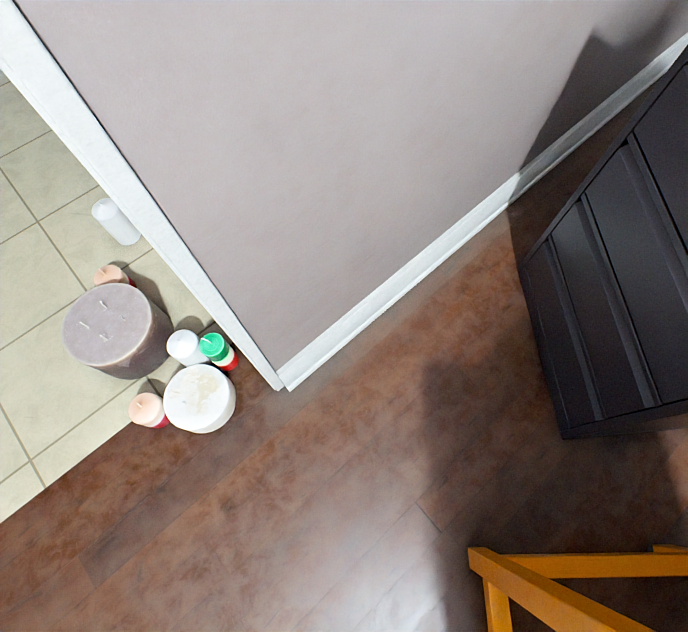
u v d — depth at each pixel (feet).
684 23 4.052
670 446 3.162
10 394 3.314
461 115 2.132
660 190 2.057
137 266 3.755
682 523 2.962
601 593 2.801
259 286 1.950
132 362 3.079
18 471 3.095
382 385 3.340
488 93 2.166
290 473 3.088
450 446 3.161
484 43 1.791
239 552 2.893
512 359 3.423
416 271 3.476
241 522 2.964
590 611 1.429
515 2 1.730
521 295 3.645
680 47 4.458
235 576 2.839
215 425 3.095
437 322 3.548
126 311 3.087
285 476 3.081
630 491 3.042
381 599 2.788
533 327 3.502
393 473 3.088
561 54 2.470
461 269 3.744
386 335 3.503
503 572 2.164
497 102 2.326
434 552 2.893
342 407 3.273
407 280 3.482
